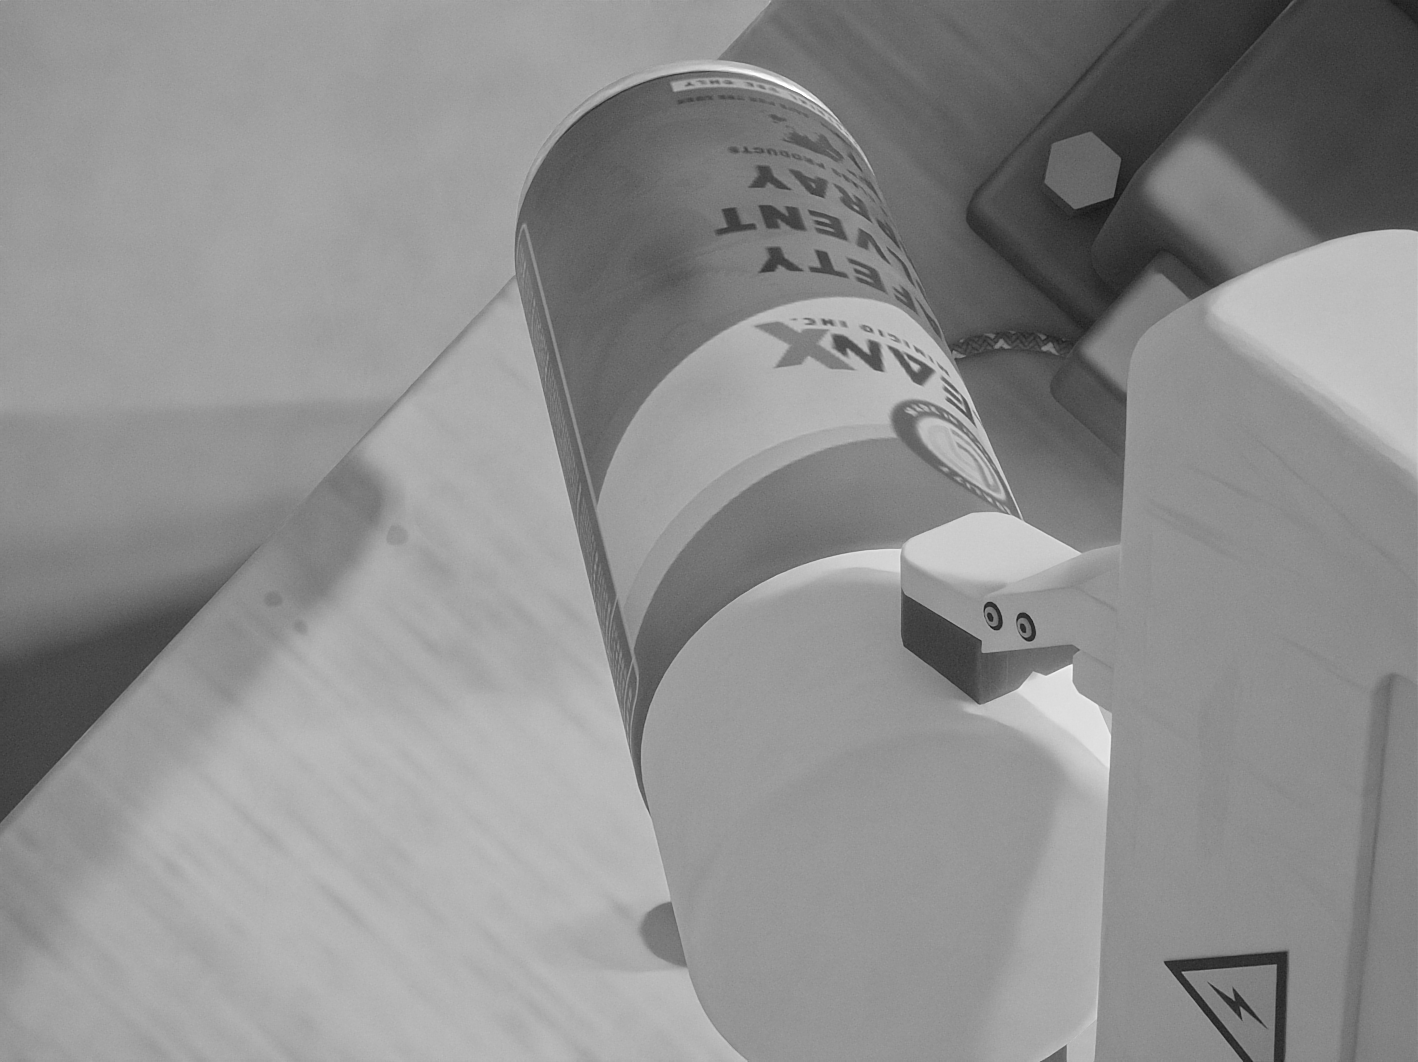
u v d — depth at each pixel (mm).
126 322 1555
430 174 1567
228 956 648
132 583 1540
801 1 674
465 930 649
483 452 661
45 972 646
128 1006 646
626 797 653
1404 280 366
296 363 1554
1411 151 596
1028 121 672
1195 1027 397
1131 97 656
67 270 1557
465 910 650
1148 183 595
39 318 1554
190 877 649
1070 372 607
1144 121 656
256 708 654
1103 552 422
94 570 1540
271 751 653
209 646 655
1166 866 391
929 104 672
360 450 661
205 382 1552
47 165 1563
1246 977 386
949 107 672
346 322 1557
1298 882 374
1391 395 346
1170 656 379
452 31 1575
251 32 1573
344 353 1555
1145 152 655
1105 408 608
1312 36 598
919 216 669
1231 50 658
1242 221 593
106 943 647
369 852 651
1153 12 659
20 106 1566
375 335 1556
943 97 672
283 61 1572
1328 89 597
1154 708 384
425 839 651
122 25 1572
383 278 1560
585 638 657
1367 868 368
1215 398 357
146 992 646
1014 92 672
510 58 1574
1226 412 356
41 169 1563
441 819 652
